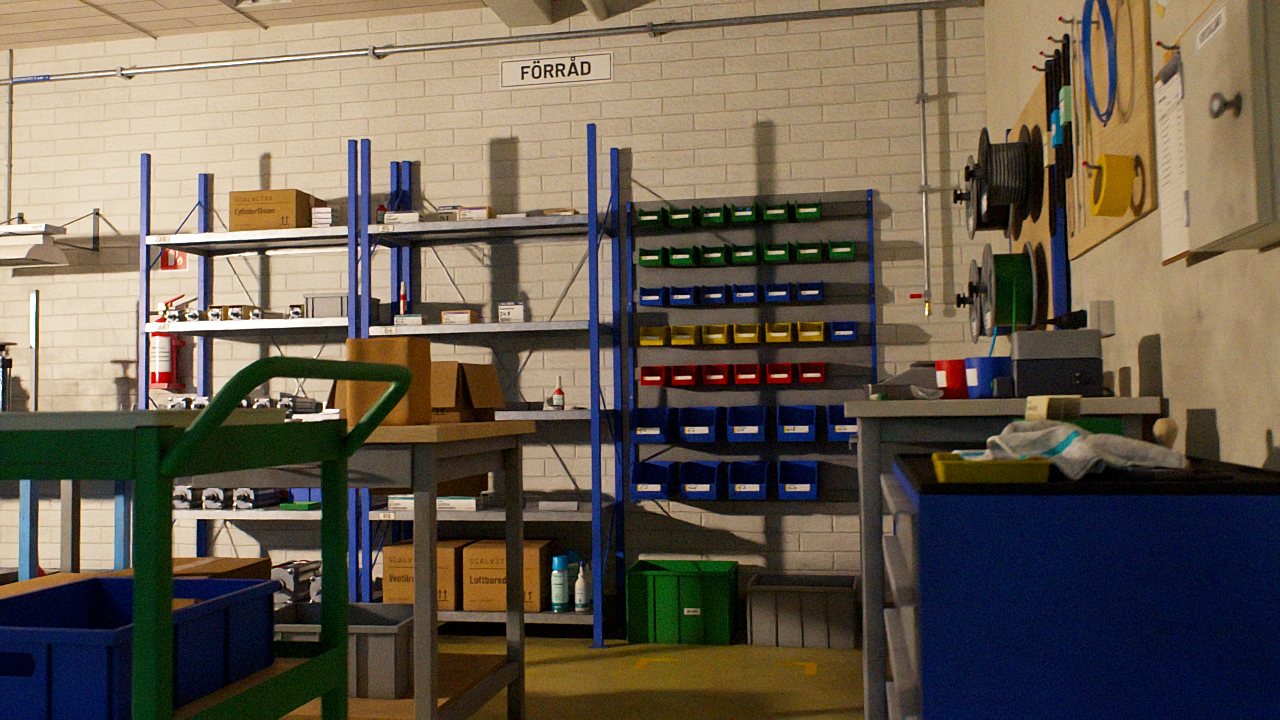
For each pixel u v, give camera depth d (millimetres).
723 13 4537
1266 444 1493
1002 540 1274
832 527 4353
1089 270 2560
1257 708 1214
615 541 4521
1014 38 3585
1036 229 3025
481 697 2704
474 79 4736
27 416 1283
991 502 1279
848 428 4109
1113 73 2200
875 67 4405
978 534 1280
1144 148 2011
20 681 1243
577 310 4599
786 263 4432
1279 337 1438
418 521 2400
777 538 4393
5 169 5174
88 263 5063
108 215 5055
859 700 3297
